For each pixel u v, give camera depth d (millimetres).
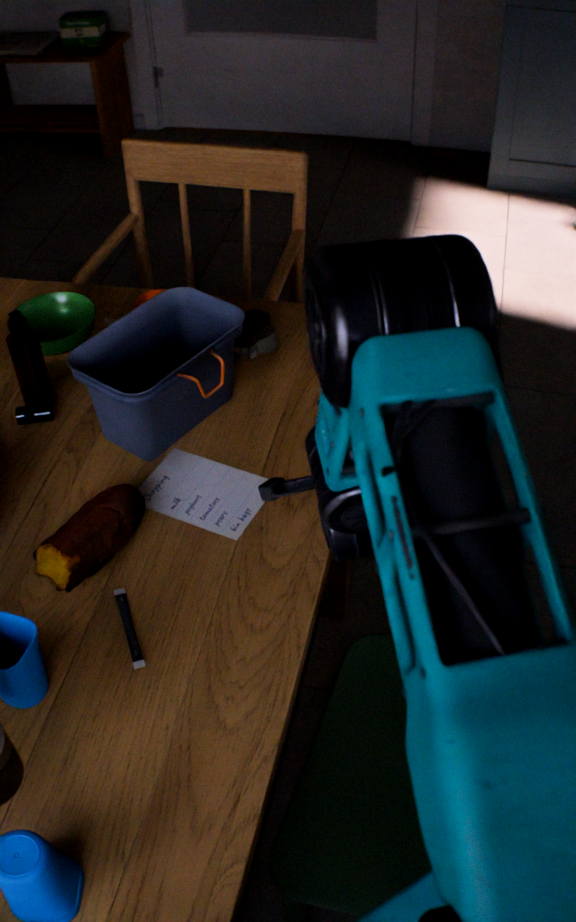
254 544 1036
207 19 3206
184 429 1154
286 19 3147
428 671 412
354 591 1890
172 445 1157
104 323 1353
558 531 1987
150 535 1050
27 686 850
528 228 2927
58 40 3242
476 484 458
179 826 796
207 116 3500
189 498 1089
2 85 3482
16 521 1071
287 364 1267
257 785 824
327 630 1822
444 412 473
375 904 1004
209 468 1125
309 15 3118
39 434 1180
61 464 1138
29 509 1085
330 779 1124
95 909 739
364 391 472
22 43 3206
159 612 971
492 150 2983
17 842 687
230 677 910
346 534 770
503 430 471
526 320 2553
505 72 2765
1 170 3383
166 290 1165
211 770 836
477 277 487
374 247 500
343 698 1210
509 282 2695
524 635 427
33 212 3113
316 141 3441
